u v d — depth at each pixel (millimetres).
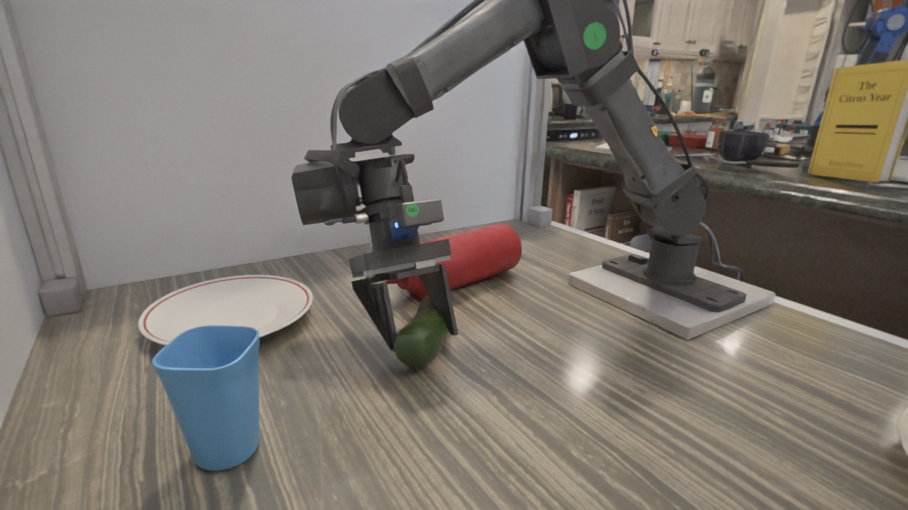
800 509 341
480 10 488
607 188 1687
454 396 461
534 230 994
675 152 1485
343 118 489
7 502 340
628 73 533
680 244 652
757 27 3372
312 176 495
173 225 722
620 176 1687
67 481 359
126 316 612
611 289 663
